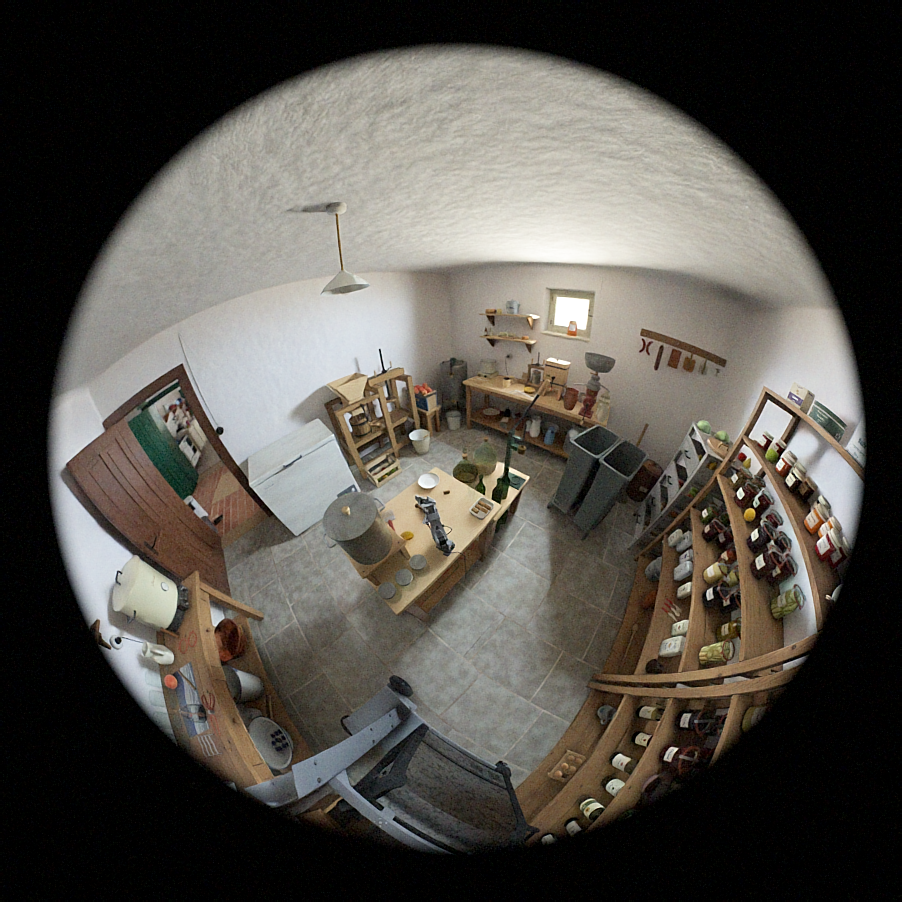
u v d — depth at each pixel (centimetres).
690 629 35.5
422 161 28.1
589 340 190.1
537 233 90.8
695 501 83.0
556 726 49.7
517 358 268.0
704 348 103.9
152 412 131.6
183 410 316.3
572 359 217.8
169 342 59.3
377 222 69.9
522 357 262.2
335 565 155.6
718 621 29.8
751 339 51.2
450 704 72.2
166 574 49.9
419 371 305.0
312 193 30.2
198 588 53.4
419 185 42.6
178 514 91.9
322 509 191.1
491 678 86.2
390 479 243.7
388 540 79.1
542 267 175.6
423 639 110.8
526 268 187.8
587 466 140.9
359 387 204.3
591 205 43.6
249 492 165.9
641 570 118.9
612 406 210.3
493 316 252.3
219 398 117.9
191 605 41.8
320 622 112.0
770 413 39.0
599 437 166.7
